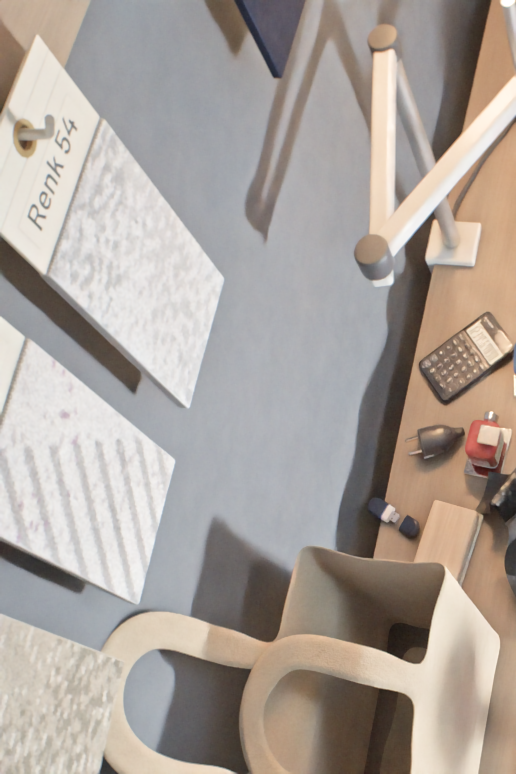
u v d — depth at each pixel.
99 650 0.717
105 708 0.659
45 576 0.644
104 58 0.627
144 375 0.732
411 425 1.221
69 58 0.592
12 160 0.506
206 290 0.724
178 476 0.801
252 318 0.893
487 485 1.180
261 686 0.832
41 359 0.550
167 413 0.771
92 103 0.623
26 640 0.568
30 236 0.530
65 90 0.539
